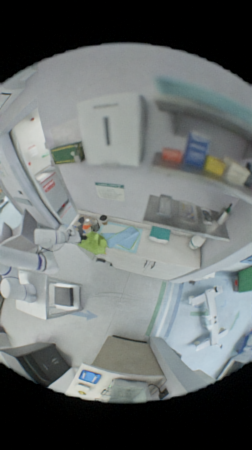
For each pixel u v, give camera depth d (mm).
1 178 1039
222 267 570
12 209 2670
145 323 1005
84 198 891
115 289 1358
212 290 977
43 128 388
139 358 389
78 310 1012
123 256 918
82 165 616
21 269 1429
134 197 728
